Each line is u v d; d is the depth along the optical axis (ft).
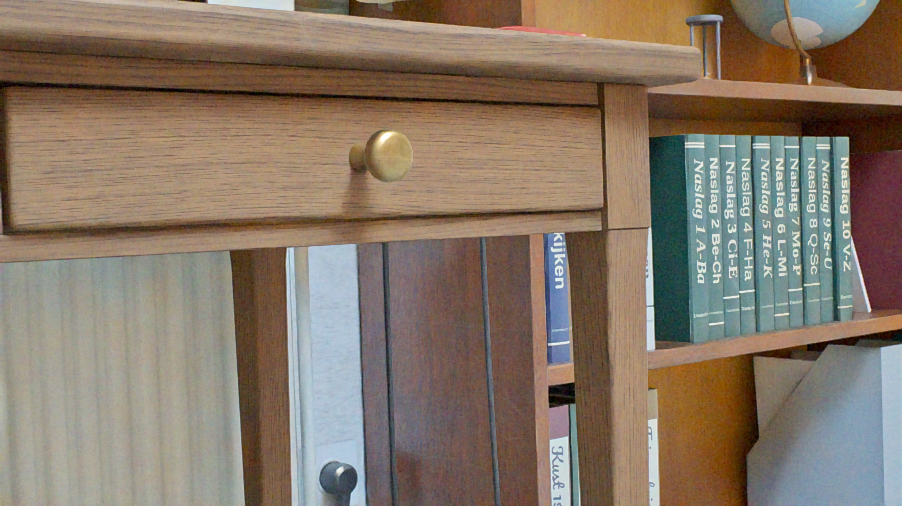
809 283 5.898
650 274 5.149
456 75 2.721
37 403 4.078
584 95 2.975
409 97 2.639
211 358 4.467
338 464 5.227
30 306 4.062
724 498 6.982
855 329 6.020
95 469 4.189
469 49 2.586
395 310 5.224
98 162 2.174
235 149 2.348
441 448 5.048
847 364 6.469
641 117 3.076
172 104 2.264
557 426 4.819
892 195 6.553
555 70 2.758
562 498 4.838
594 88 2.997
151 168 2.238
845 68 7.198
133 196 2.216
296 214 2.435
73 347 4.153
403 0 4.929
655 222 5.448
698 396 6.833
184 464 4.401
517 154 2.810
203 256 4.445
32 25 1.997
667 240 5.404
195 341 4.439
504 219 2.813
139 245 2.245
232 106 2.343
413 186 2.620
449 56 2.553
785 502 6.790
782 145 5.767
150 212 2.237
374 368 5.350
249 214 2.368
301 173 2.442
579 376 3.109
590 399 3.086
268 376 4.238
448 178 2.681
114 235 2.215
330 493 5.288
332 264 5.337
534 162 2.844
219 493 4.494
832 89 5.887
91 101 2.165
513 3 4.619
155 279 4.344
